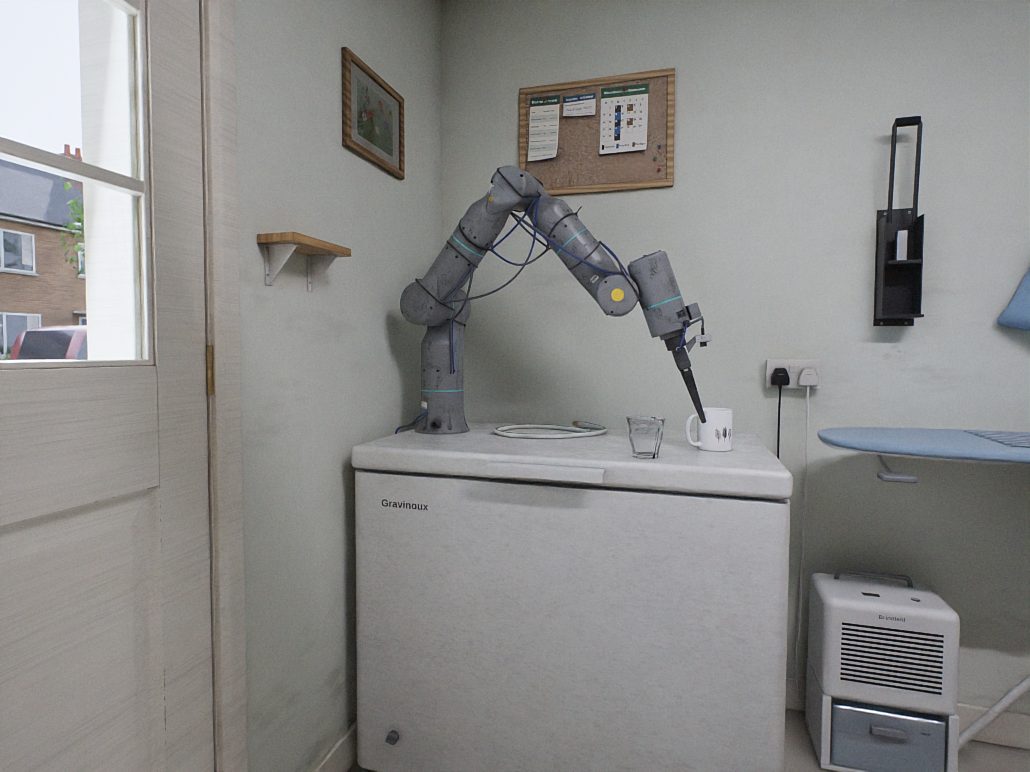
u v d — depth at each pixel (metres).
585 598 1.229
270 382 1.172
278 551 1.203
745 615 1.135
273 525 1.187
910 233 1.570
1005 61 1.496
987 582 1.553
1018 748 1.535
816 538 1.673
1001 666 1.552
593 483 1.212
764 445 1.412
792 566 1.695
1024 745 1.531
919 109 1.556
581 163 1.819
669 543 1.173
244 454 1.105
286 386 1.219
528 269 1.894
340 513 1.420
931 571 1.591
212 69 1.003
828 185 1.627
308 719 1.309
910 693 1.385
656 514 1.178
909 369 1.587
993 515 1.543
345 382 1.432
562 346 1.871
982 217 1.524
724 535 1.141
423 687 1.352
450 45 1.943
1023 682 1.423
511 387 1.928
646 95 1.751
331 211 1.364
